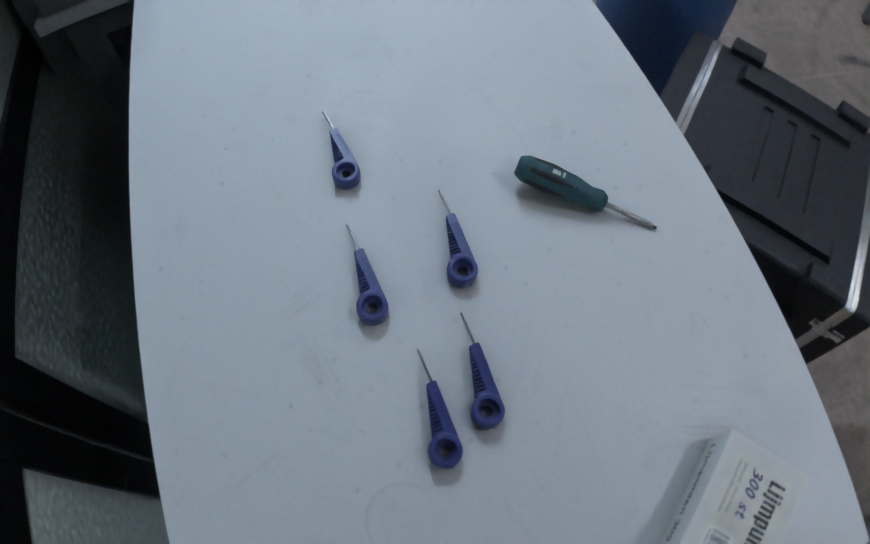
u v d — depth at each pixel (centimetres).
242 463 46.7
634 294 53.1
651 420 48.0
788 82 109.3
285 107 62.9
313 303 52.9
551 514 44.9
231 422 48.1
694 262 54.5
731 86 107.8
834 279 86.4
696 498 41.8
